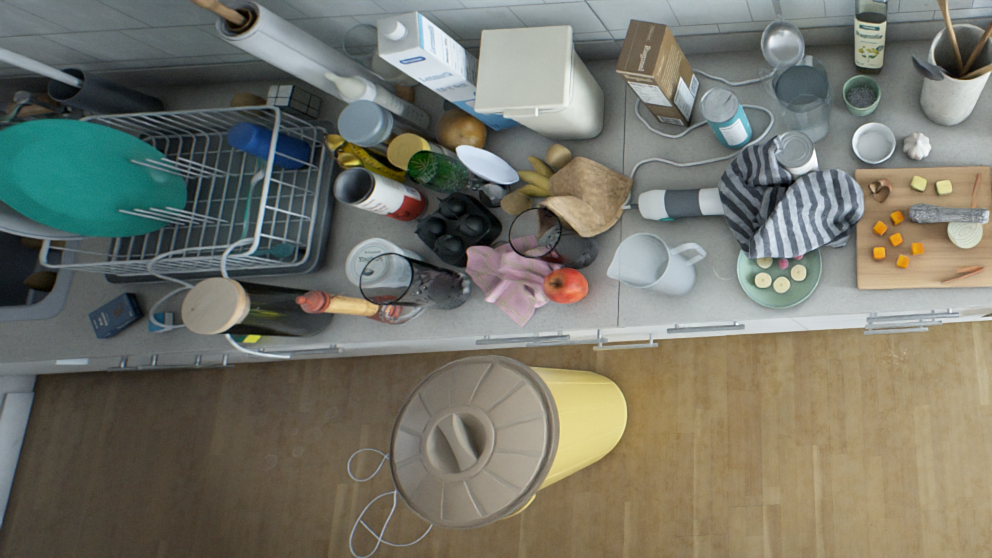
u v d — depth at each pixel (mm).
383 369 1758
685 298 873
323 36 864
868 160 911
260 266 873
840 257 882
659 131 929
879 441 1683
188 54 890
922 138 885
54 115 954
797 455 1679
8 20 790
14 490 1702
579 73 846
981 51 828
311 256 894
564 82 786
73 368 1461
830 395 1714
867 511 1641
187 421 1736
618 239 895
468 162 841
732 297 872
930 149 918
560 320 869
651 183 915
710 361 1744
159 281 875
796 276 863
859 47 868
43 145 753
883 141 917
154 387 1760
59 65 900
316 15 816
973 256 858
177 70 927
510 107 780
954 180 885
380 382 1750
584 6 829
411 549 1644
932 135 923
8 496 1697
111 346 874
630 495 1664
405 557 1639
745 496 1657
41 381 1772
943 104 853
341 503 1675
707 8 852
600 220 881
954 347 1738
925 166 912
